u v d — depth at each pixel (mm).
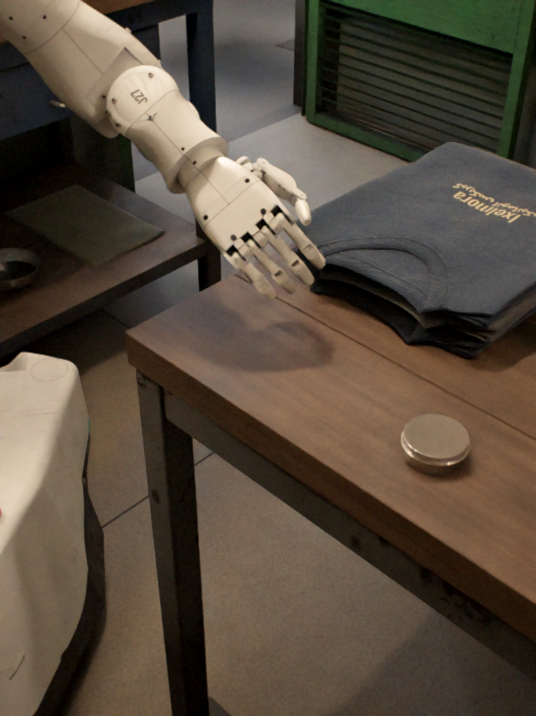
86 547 1613
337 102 3280
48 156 2666
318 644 1649
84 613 1572
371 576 1770
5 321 2046
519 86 2737
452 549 791
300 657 1628
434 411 930
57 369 1658
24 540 1399
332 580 1762
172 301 2501
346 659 1625
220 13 4429
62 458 1549
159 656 1628
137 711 1545
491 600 783
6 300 2111
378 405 937
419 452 850
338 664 1617
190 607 1293
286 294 1095
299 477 911
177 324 1046
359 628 1676
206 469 1996
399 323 1035
